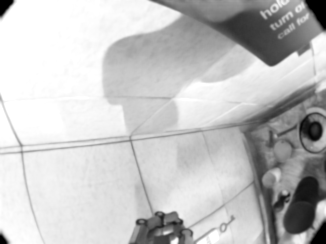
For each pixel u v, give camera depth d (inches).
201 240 9.36
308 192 11.15
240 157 19.90
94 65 4.78
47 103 5.60
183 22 4.12
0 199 5.89
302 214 12.43
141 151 12.93
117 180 11.01
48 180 8.45
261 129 21.12
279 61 4.20
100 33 3.70
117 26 3.68
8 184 6.67
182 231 7.16
